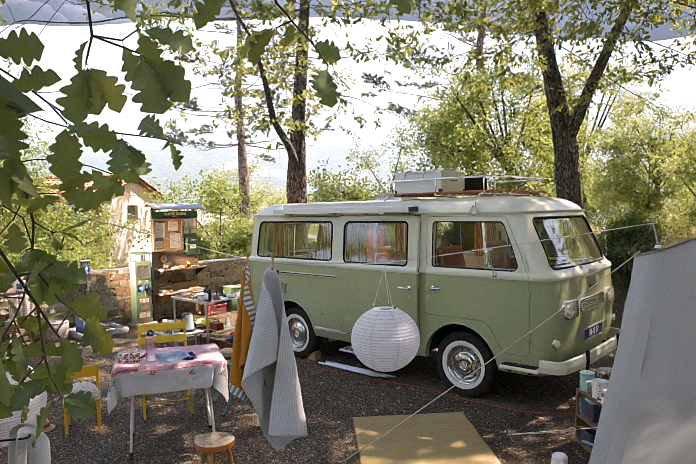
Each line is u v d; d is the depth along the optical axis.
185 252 10.005
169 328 5.273
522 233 4.940
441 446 4.294
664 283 2.456
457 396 5.468
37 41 1.105
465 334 5.413
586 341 5.243
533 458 4.045
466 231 10.020
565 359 4.976
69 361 1.429
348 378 6.162
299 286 6.863
